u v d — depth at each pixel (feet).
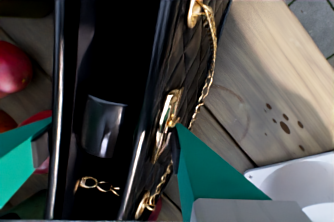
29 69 0.848
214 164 0.281
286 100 0.824
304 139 0.864
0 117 1.013
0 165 0.244
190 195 0.229
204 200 0.196
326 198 0.677
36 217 0.997
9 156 0.258
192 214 0.197
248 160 0.941
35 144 0.303
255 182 0.941
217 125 0.907
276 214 0.189
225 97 0.858
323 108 0.812
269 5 0.727
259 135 0.889
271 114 0.851
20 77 0.817
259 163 0.932
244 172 0.951
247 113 0.866
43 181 1.183
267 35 0.759
